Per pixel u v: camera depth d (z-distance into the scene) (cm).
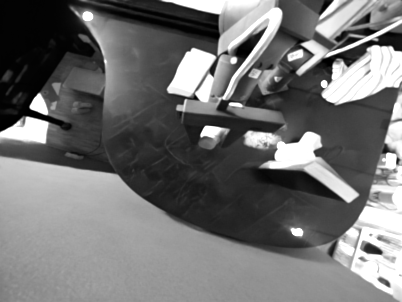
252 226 40.9
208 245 36.9
